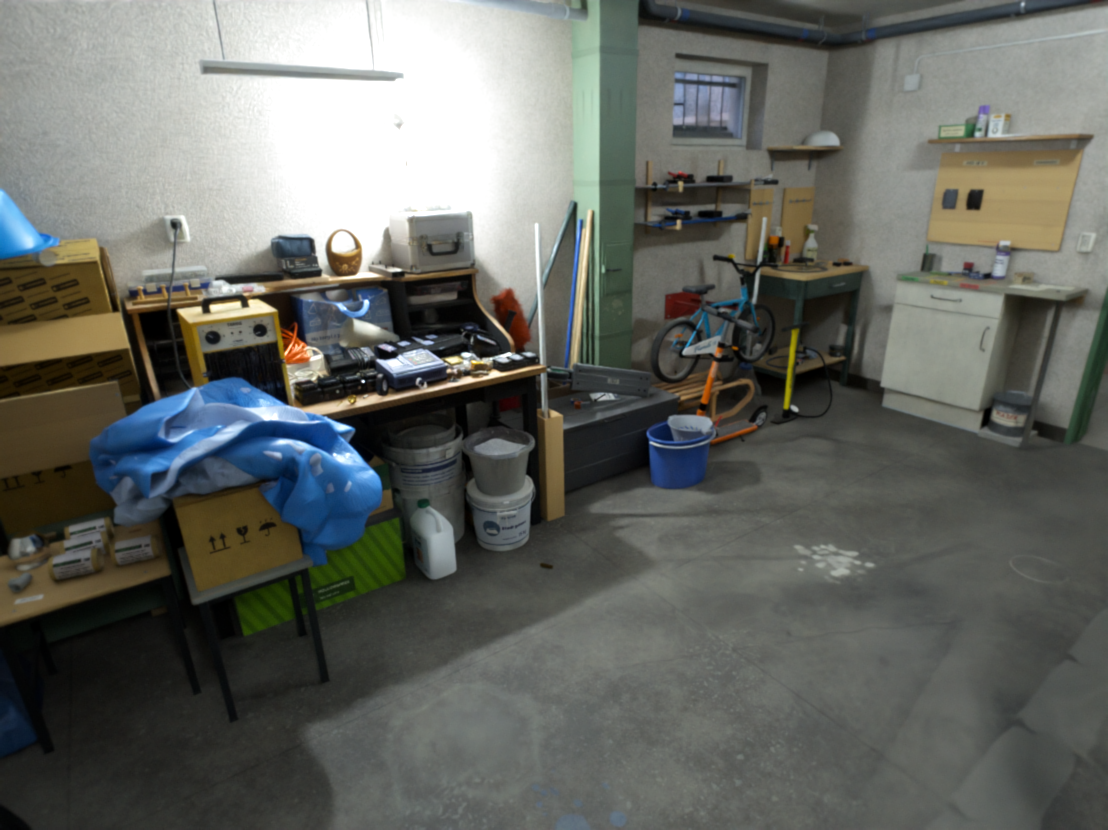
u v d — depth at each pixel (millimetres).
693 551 2693
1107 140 3193
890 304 4291
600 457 3235
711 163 3939
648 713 1896
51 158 2193
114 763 1762
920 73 3828
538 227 2752
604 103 3133
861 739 1792
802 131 4327
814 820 1572
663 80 3560
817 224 4599
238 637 2242
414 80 2806
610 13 3013
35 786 1696
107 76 2216
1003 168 3570
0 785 1700
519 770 1723
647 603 2377
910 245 4100
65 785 1698
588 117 3203
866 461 3472
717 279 4261
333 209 2767
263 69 2028
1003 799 1607
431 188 2987
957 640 2155
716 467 3440
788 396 4010
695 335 3788
